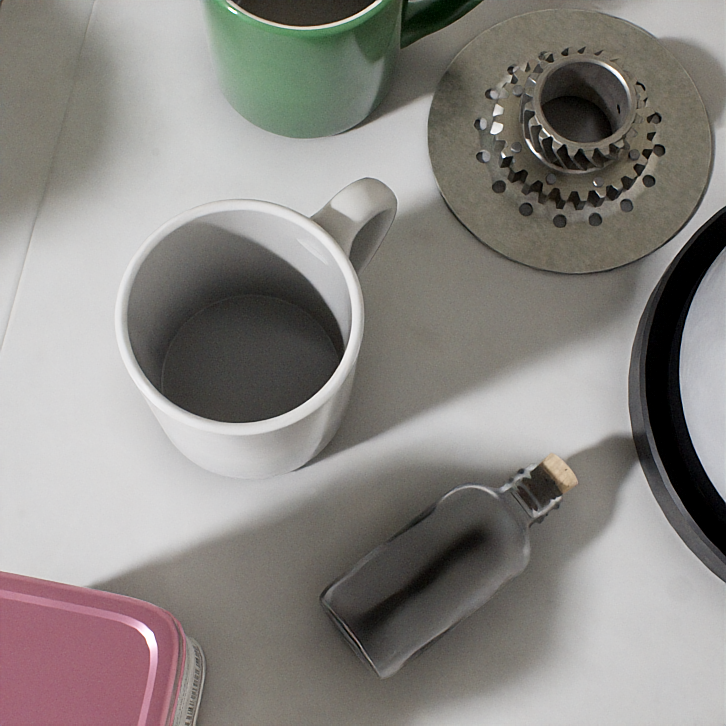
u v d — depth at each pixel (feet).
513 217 1.897
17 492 1.794
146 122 1.922
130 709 1.367
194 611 1.765
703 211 1.915
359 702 1.744
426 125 1.933
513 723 1.744
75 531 1.784
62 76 1.934
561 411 1.841
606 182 1.865
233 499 1.800
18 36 1.946
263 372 1.818
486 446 1.827
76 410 1.822
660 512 1.813
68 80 1.933
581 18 1.971
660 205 1.907
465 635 1.768
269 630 1.762
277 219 1.578
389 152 1.922
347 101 1.821
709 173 1.929
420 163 1.919
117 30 1.953
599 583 1.789
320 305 1.762
